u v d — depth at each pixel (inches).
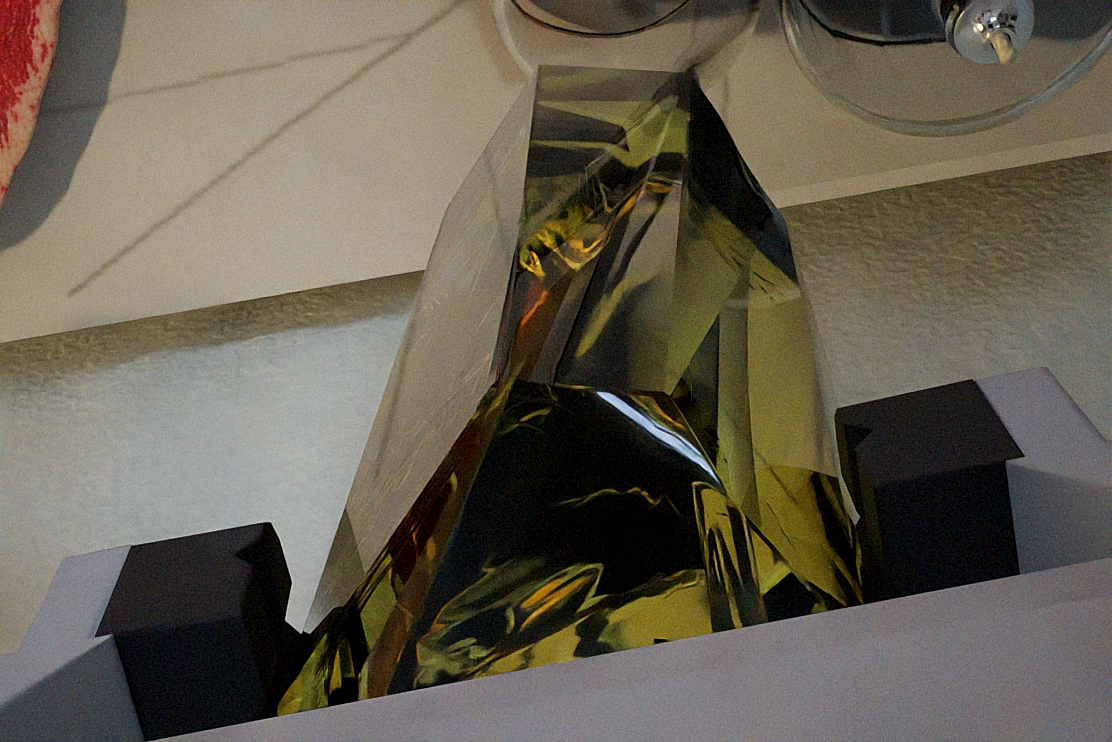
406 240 22.66
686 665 3.49
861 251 23.35
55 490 22.03
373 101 21.47
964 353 21.80
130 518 21.54
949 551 4.96
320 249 22.61
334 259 22.72
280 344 23.44
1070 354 21.58
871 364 21.86
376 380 22.73
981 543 4.95
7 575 21.12
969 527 4.94
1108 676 3.17
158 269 22.53
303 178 21.99
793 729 3.22
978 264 22.90
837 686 3.31
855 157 22.63
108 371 23.48
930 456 5.00
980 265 22.89
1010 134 22.67
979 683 3.23
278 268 22.71
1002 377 5.37
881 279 22.93
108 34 20.62
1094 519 4.65
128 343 23.83
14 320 22.76
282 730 3.59
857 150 22.57
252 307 24.04
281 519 21.23
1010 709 3.14
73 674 4.85
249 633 5.02
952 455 4.97
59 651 4.93
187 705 5.06
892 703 3.23
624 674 3.51
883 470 4.98
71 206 21.88
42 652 4.94
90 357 23.72
